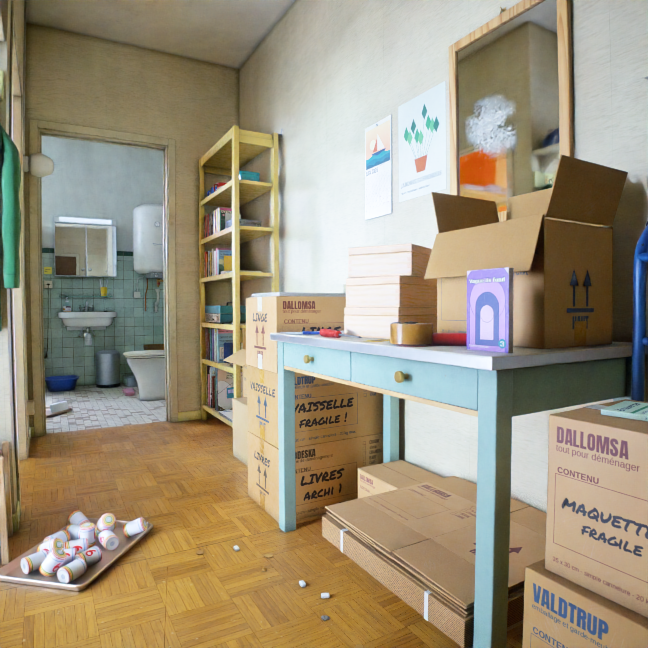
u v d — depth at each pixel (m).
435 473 1.985
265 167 3.448
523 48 1.554
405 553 1.256
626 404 0.946
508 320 1.008
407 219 2.110
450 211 1.438
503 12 1.604
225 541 1.797
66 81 3.289
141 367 4.494
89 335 5.213
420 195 2.032
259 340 2.082
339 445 2.074
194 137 3.735
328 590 1.478
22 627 1.276
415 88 2.043
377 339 1.444
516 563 1.207
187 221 3.727
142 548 1.736
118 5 3.008
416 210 2.057
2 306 1.815
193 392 3.782
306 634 1.271
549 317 1.108
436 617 1.103
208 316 3.587
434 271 1.345
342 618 1.339
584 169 1.104
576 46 1.409
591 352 1.107
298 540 1.806
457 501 1.592
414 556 1.242
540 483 1.554
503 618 1.002
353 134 2.462
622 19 1.288
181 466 2.660
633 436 0.782
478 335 1.077
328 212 2.694
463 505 1.558
